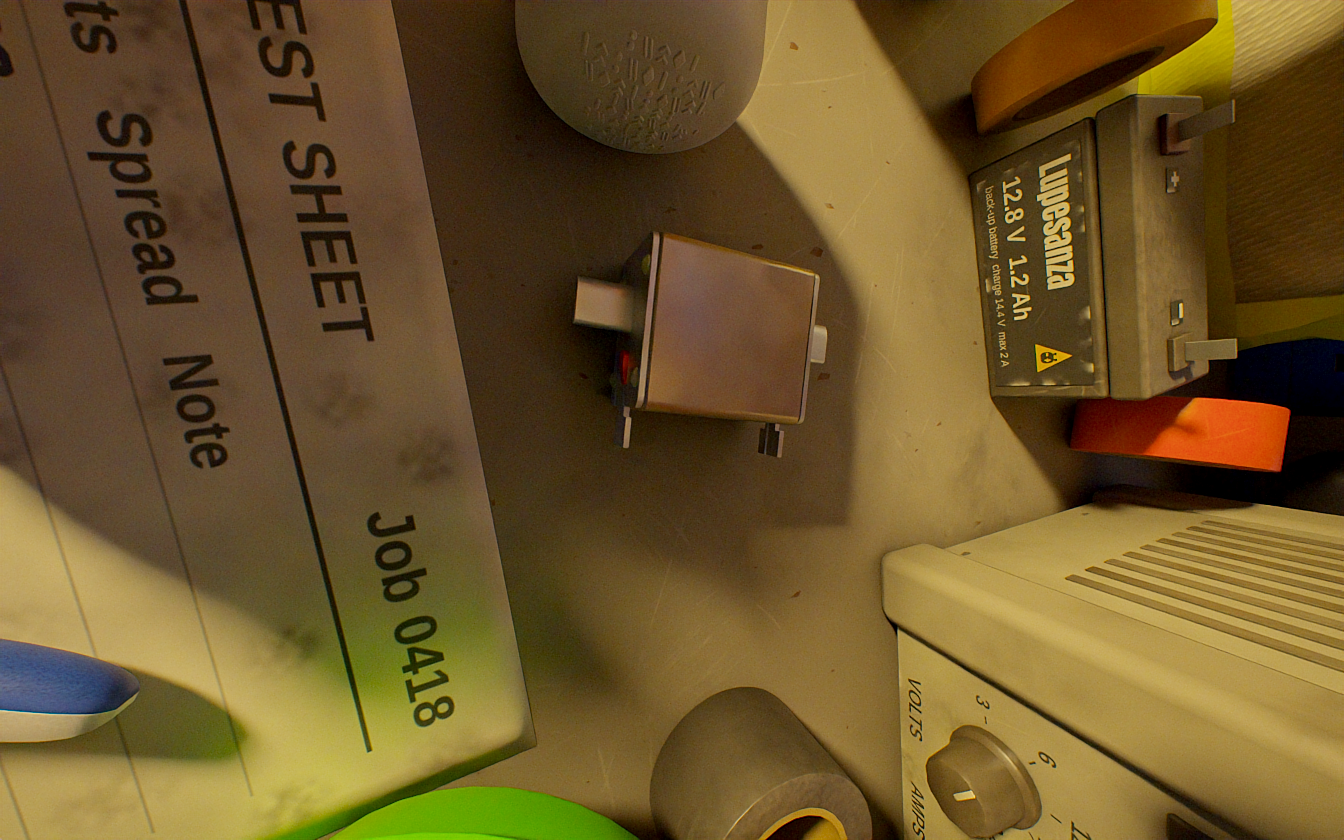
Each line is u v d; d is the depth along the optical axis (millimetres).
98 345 89
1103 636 110
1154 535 171
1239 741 86
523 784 127
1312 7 172
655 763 142
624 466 132
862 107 157
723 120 104
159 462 93
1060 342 162
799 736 134
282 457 101
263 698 103
